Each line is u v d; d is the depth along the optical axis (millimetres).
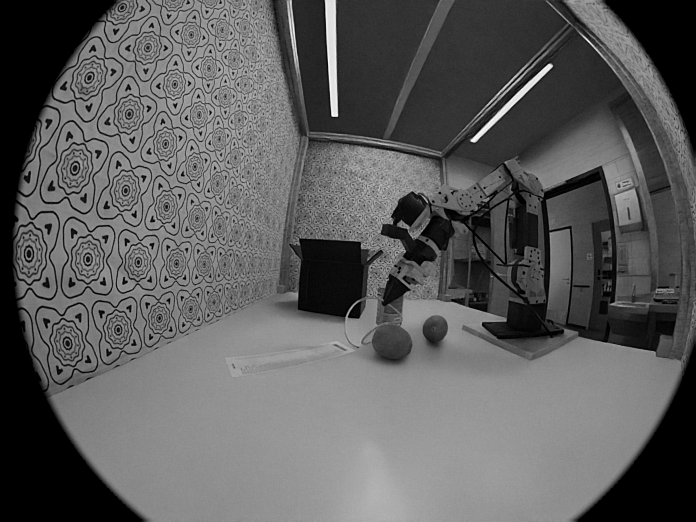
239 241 480
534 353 235
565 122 1115
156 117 130
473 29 670
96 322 68
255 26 226
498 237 1604
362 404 181
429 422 144
